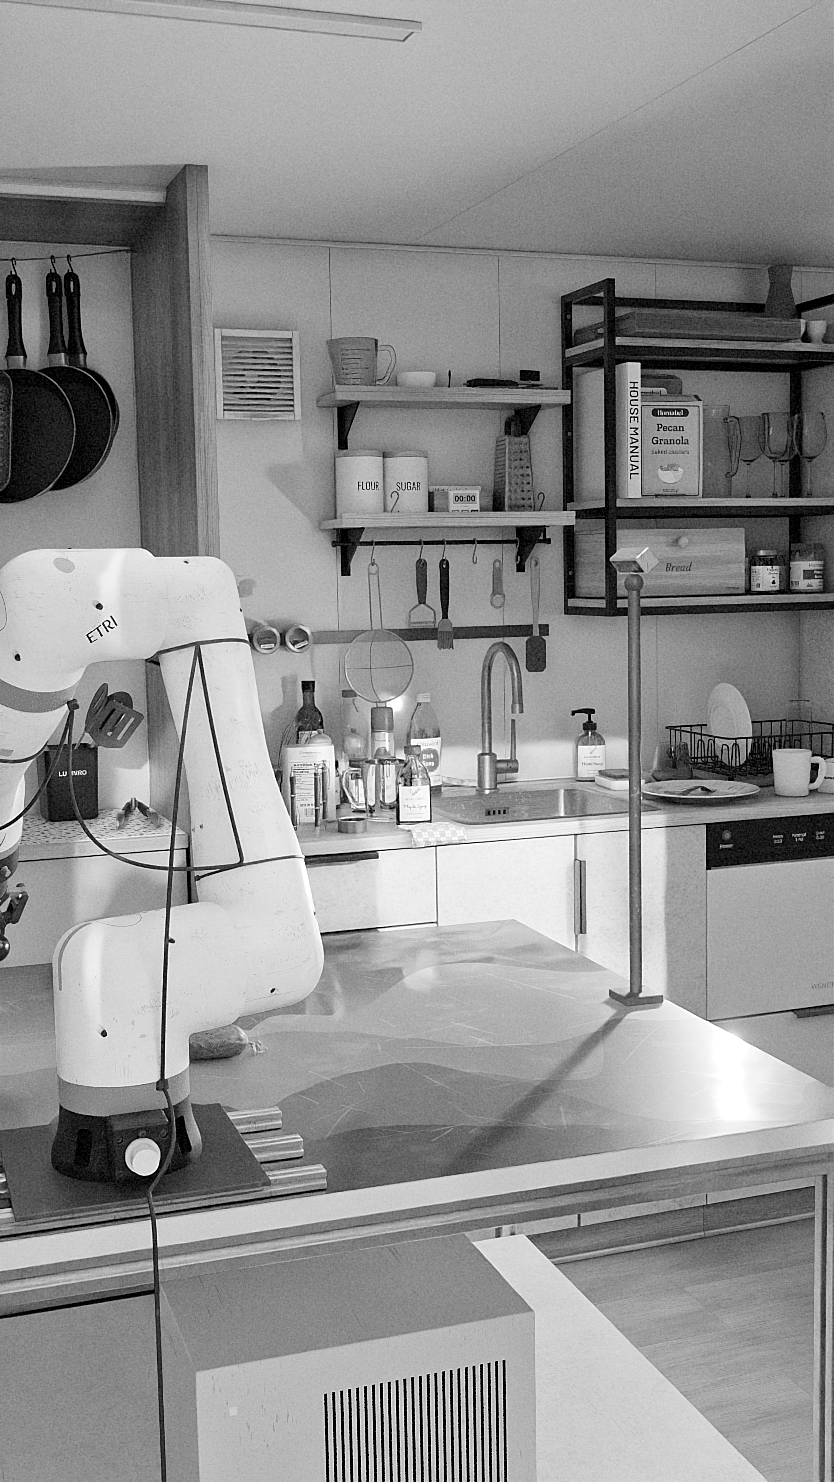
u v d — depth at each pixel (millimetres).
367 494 3439
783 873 3362
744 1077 1959
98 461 3235
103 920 1632
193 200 2814
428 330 3590
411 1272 2093
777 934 3371
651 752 3884
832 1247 1838
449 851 3097
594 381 3627
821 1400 1882
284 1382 1879
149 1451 2185
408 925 3089
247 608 3508
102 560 1704
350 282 3519
